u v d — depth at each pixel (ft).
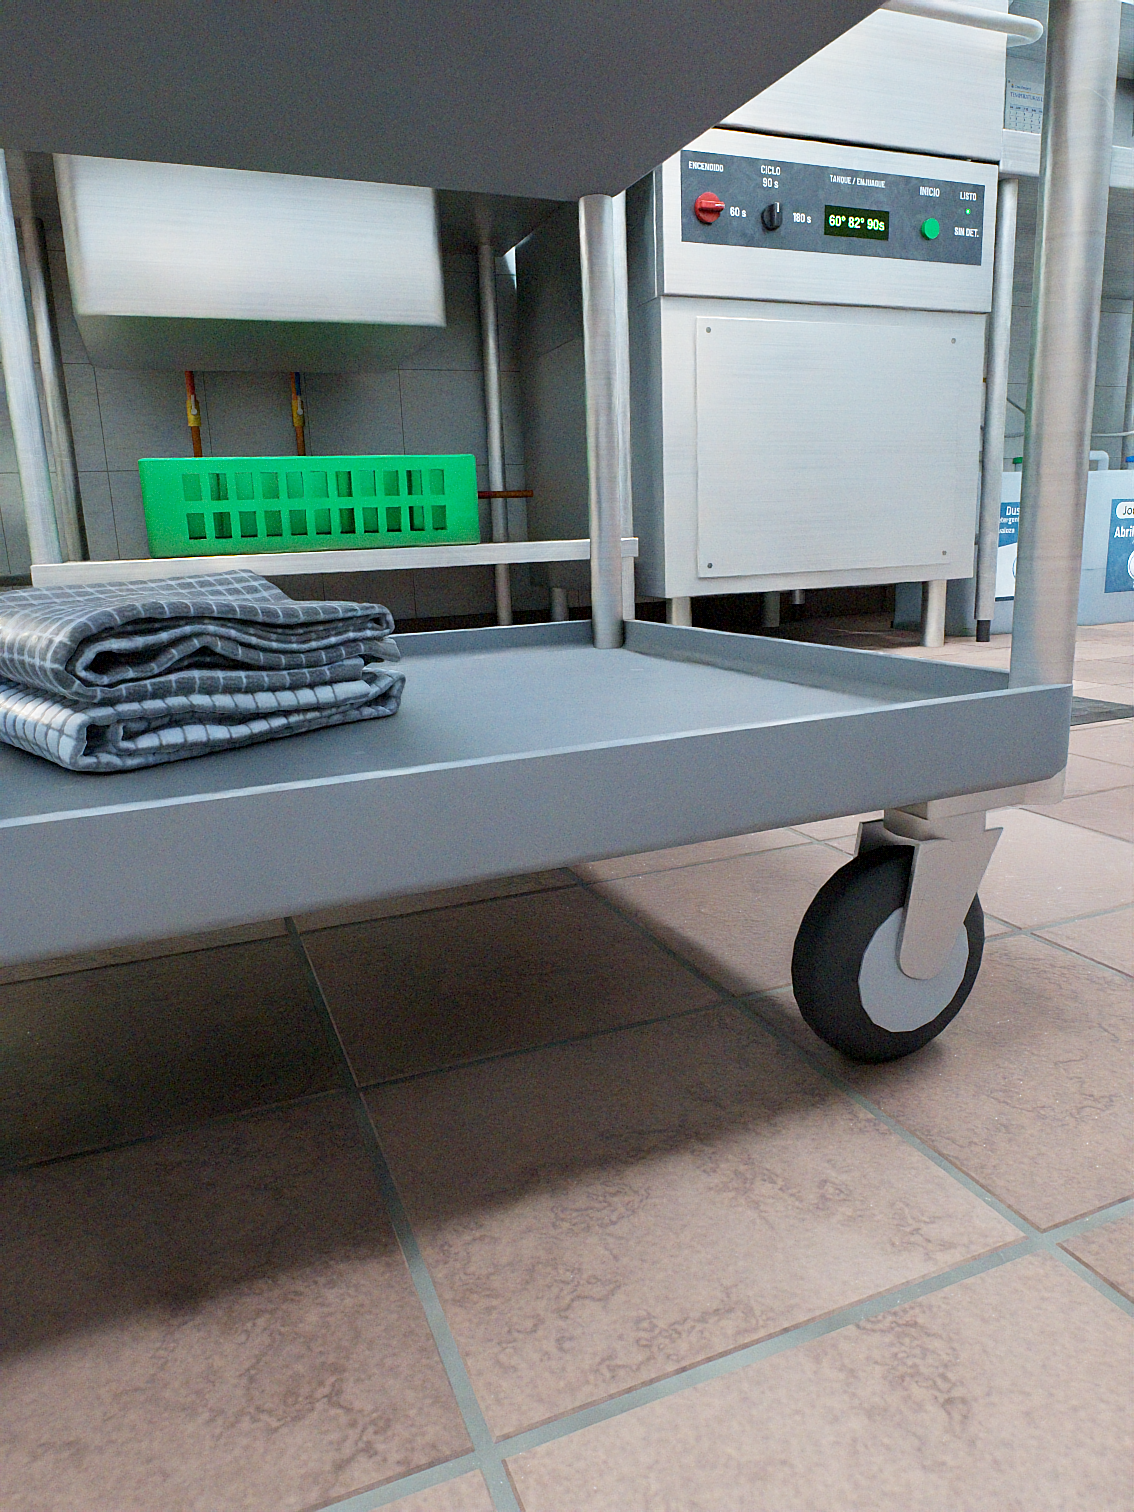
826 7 1.525
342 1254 1.129
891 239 5.441
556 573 6.842
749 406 5.345
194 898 0.932
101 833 0.888
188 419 6.284
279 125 1.877
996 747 1.306
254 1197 1.234
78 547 6.186
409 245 4.892
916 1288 1.048
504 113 1.868
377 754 1.416
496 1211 1.191
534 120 1.905
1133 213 6.548
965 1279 1.052
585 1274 1.084
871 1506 0.811
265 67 1.645
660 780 1.110
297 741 1.534
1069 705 1.355
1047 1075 1.431
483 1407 0.923
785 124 5.068
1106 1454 0.846
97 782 1.314
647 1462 0.859
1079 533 1.301
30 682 1.376
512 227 6.372
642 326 5.280
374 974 1.861
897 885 1.389
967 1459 0.848
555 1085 1.460
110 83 1.675
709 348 5.193
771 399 5.386
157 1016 1.726
